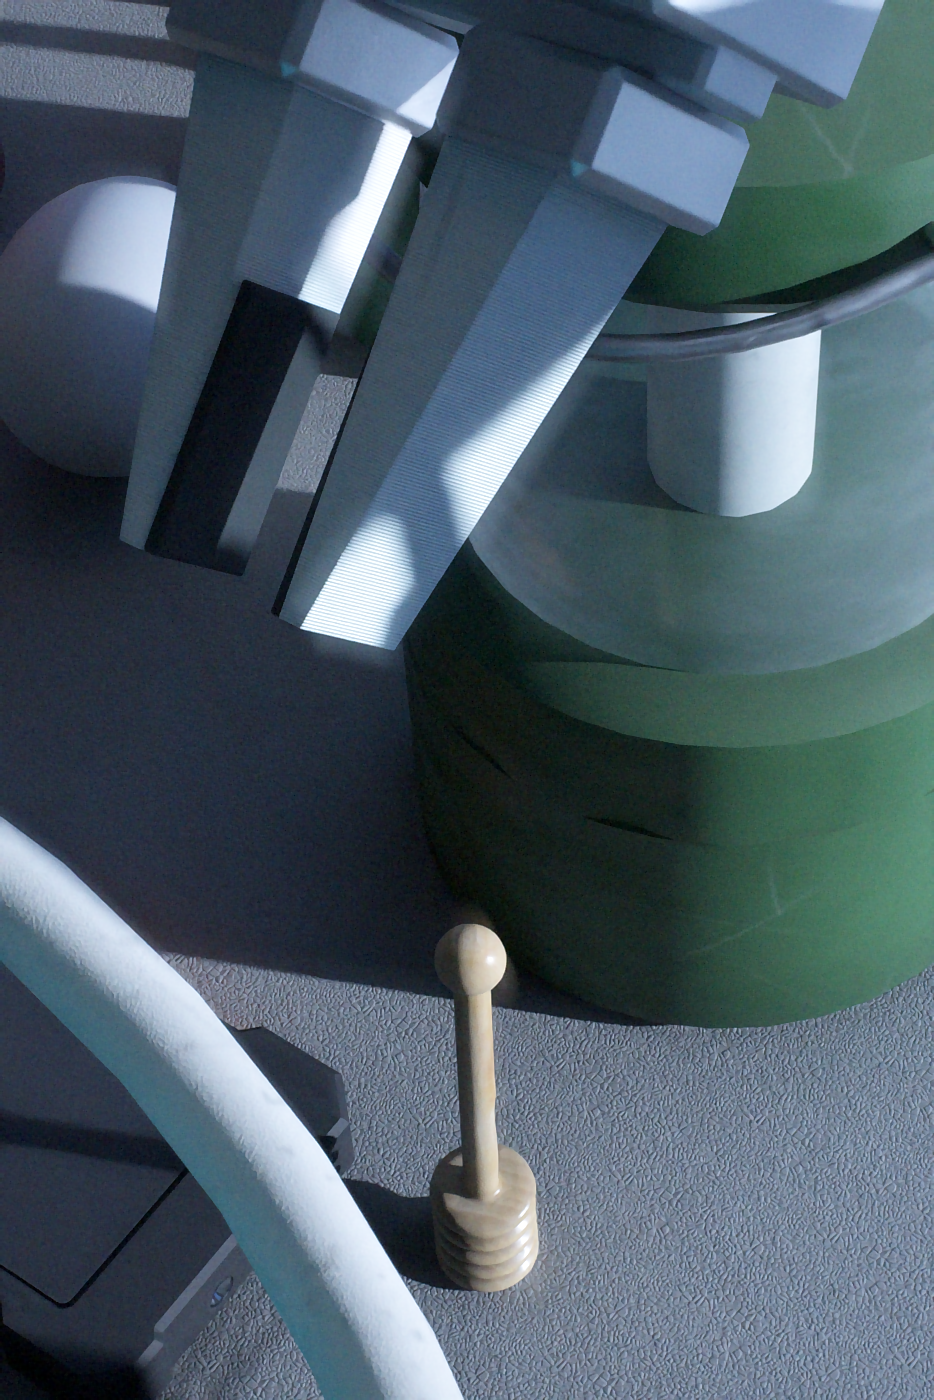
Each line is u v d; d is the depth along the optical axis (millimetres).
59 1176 618
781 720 572
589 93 313
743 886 607
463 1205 600
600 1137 638
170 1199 614
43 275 710
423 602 345
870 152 478
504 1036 653
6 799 696
